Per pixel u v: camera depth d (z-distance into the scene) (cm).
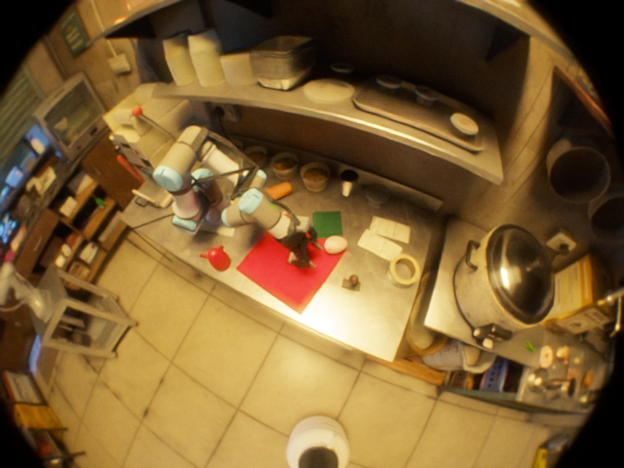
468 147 37.6
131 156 80.0
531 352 56.3
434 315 67.9
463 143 37.1
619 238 28.7
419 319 104.1
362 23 41.7
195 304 164.8
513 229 54.4
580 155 30.1
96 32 59.9
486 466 89.8
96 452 104.6
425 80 48.0
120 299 169.0
